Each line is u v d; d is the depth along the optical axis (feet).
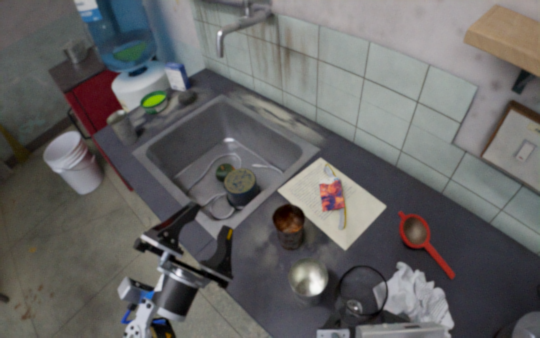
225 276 1.317
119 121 2.558
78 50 3.933
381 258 1.937
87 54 4.156
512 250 1.967
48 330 3.872
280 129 2.744
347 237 2.034
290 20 2.175
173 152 2.903
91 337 3.904
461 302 1.737
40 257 4.703
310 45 2.223
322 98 2.546
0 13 4.276
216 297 4.461
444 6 1.404
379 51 1.857
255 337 4.102
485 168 1.858
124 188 5.835
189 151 3.082
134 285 1.132
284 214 1.910
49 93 6.372
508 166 1.610
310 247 1.984
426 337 0.799
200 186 2.992
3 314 3.906
